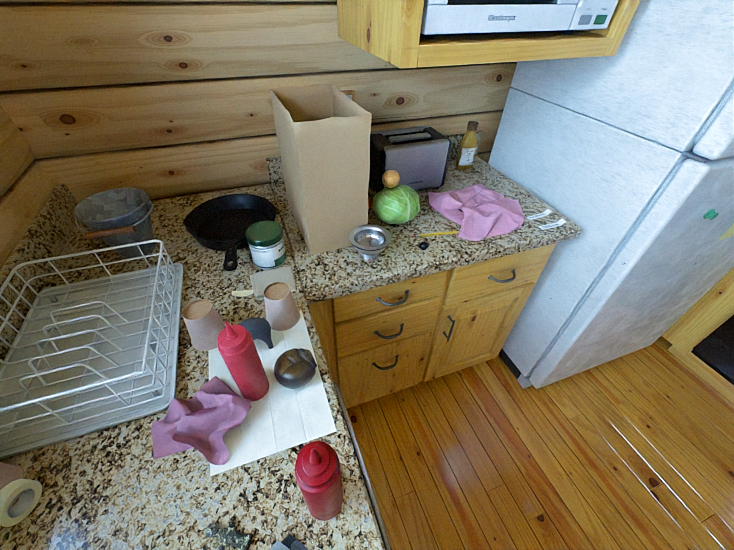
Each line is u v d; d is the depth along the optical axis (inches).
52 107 35.39
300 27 38.10
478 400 61.90
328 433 22.46
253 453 21.45
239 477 20.44
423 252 37.25
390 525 47.67
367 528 18.67
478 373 66.10
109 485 20.00
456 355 56.41
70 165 39.42
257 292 31.64
